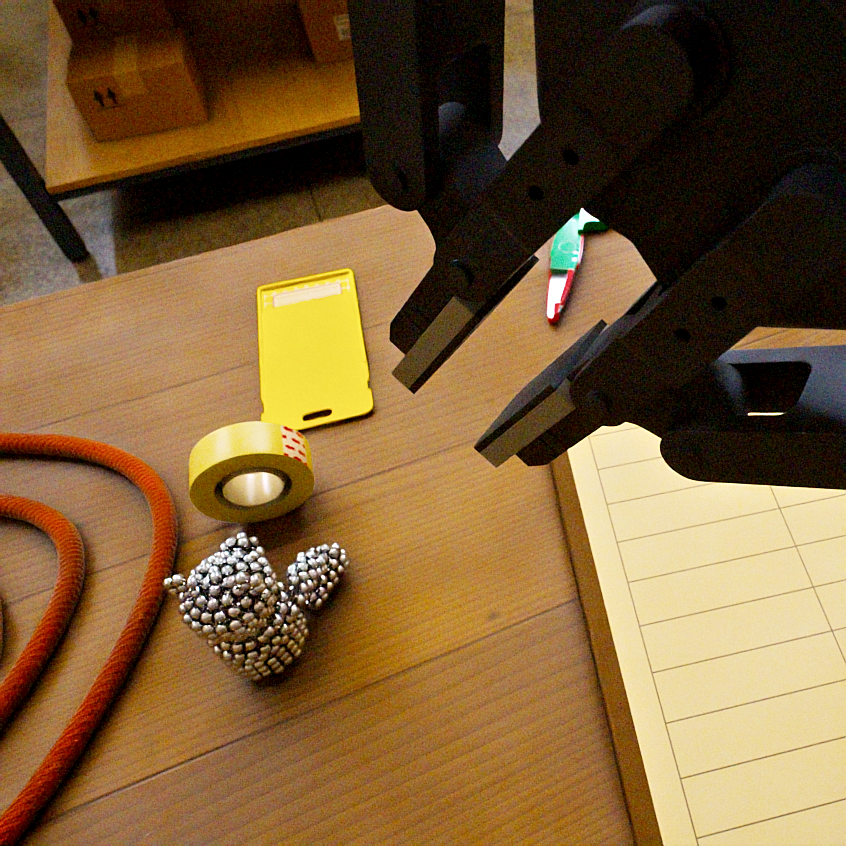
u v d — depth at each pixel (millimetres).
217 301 507
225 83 1978
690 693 334
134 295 511
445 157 133
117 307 504
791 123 97
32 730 339
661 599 361
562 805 319
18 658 350
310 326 487
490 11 128
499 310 499
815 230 95
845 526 385
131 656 352
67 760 324
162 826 315
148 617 362
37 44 2525
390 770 328
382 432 439
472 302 147
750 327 112
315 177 2055
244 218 1950
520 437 163
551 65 108
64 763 323
